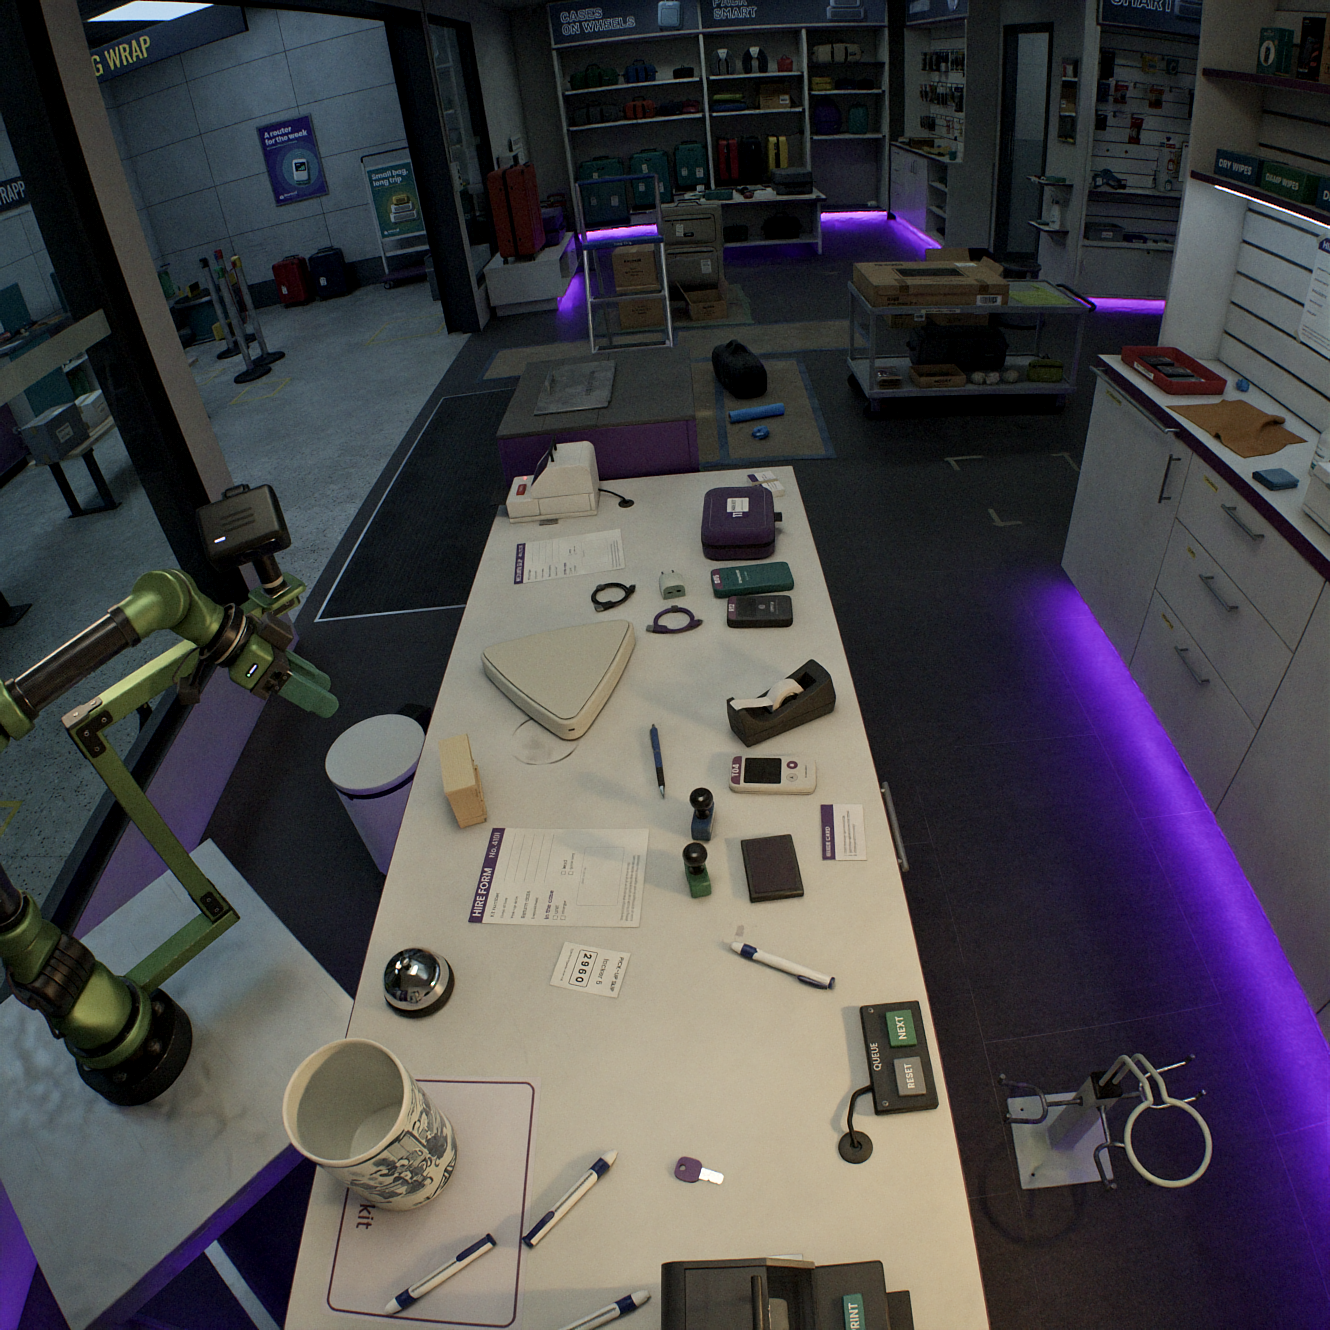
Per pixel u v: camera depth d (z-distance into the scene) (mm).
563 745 1177
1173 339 2217
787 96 7641
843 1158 706
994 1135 1493
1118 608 2382
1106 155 4953
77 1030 832
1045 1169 1415
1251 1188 1292
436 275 5858
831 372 4675
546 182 8595
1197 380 2054
